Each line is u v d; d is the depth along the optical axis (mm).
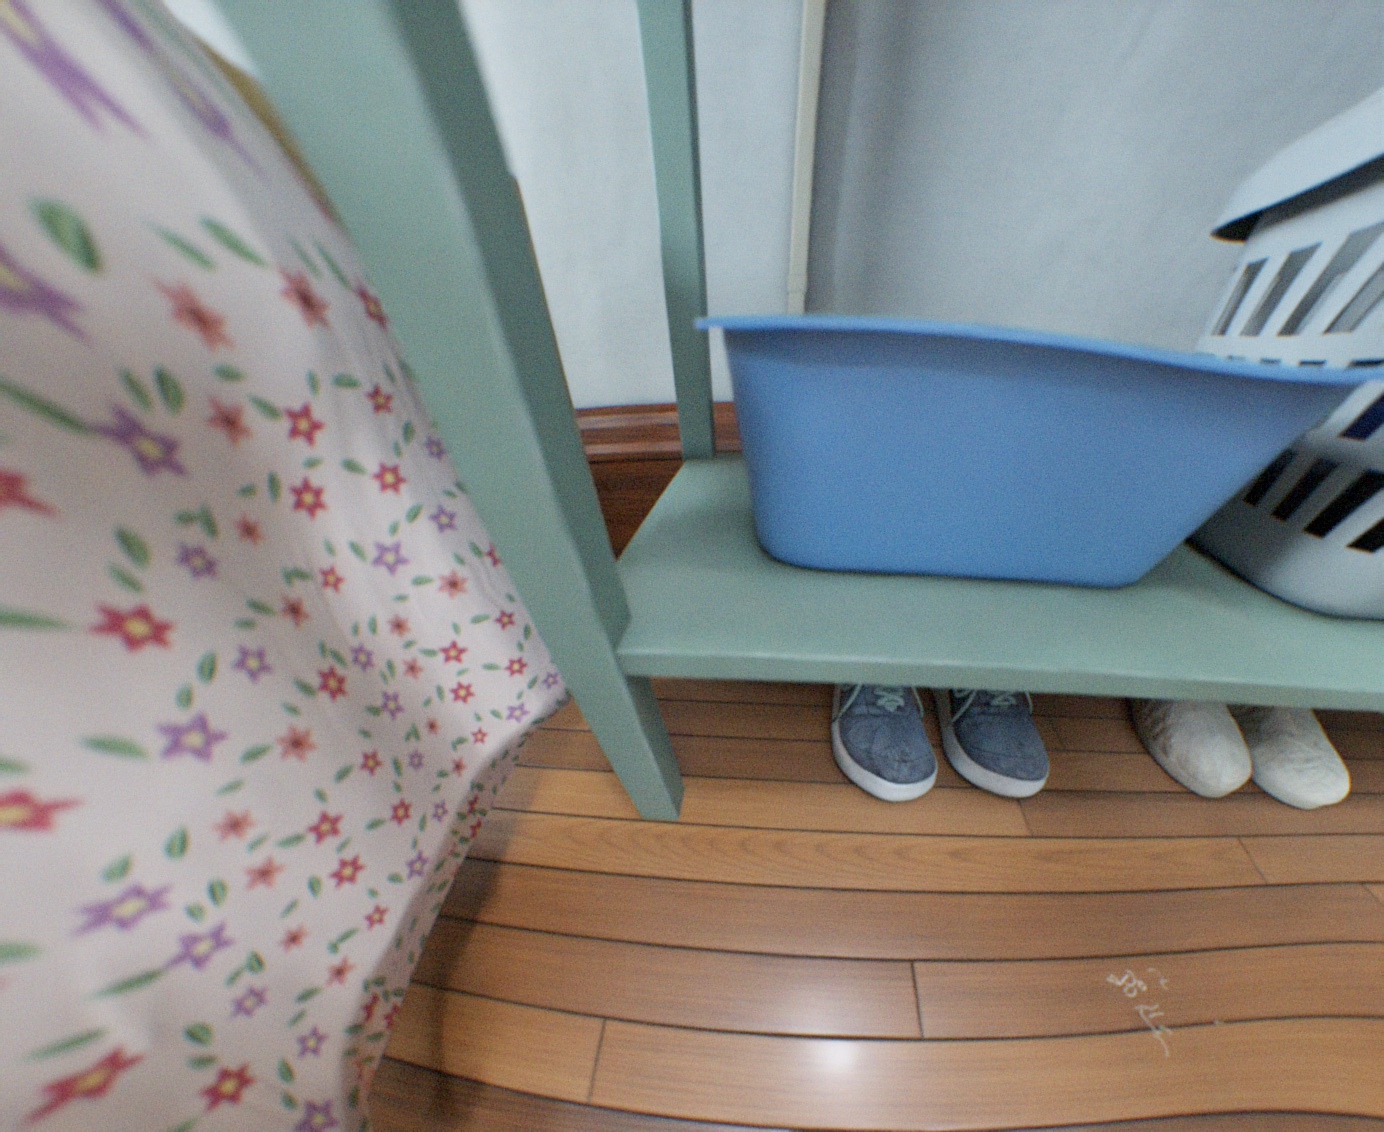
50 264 83
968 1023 261
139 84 94
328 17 60
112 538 90
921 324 132
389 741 198
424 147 68
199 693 109
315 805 154
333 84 64
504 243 91
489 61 263
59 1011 92
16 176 81
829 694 486
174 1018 109
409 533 193
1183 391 146
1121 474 182
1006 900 319
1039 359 146
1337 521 221
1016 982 277
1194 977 267
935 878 334
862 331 145
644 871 340
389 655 205
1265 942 279
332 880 165
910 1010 268
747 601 235
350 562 174
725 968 289
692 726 453
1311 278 205
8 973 86
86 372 86
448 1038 249
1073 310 368
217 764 116
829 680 213
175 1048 108
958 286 366
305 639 153
